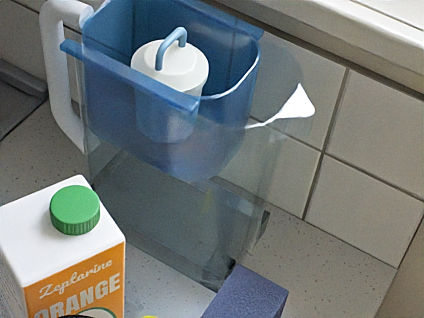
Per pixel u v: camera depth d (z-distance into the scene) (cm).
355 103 62.6
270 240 73.6
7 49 83.5
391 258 72.1
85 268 48.6
